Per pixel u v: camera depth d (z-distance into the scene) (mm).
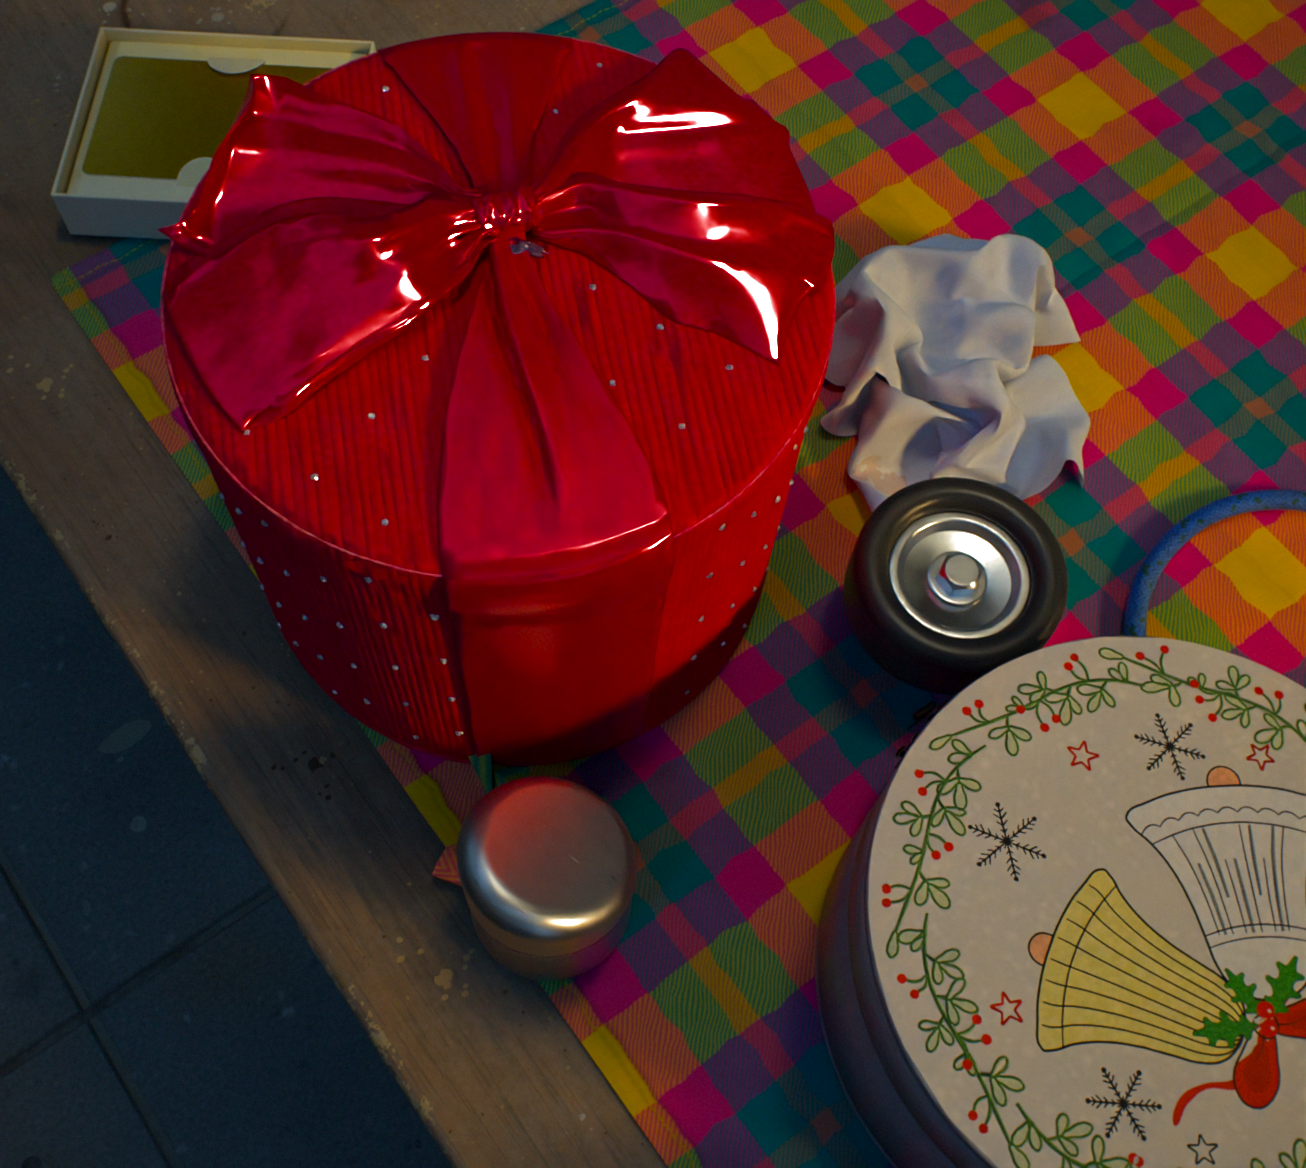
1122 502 473
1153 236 520
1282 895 337
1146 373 495
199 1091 1229
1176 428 486
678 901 411
